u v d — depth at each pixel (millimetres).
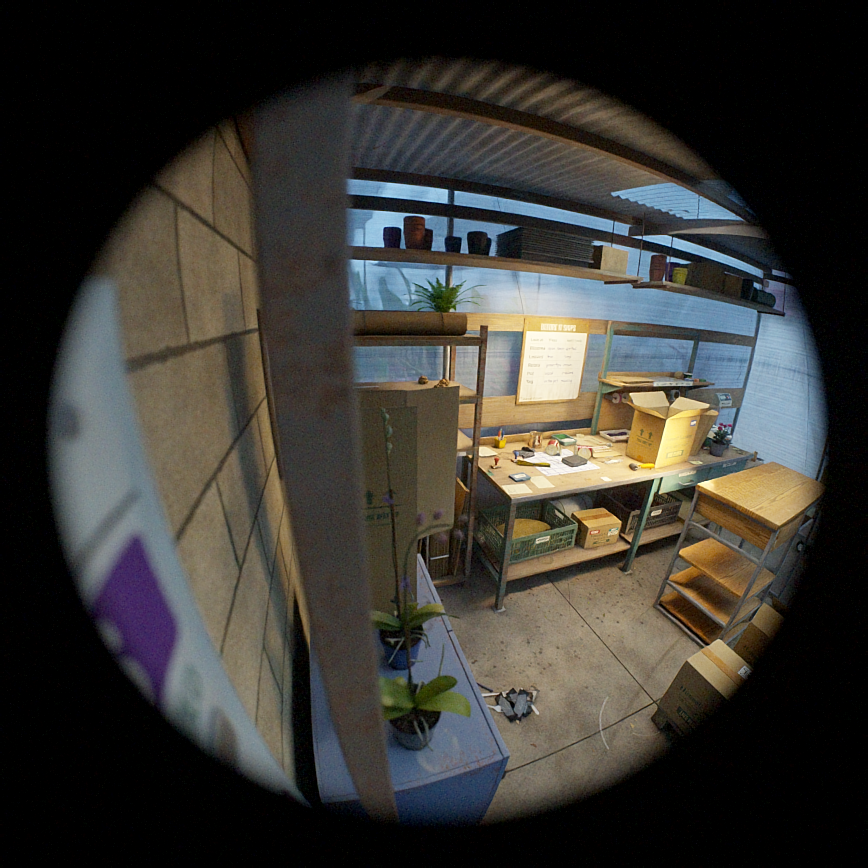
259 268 162
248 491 714
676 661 1781
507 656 1884
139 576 132
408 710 663
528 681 1732
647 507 2333
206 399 503
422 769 634
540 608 2227
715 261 2738
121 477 129
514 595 2340
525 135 1196
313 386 190
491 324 2341
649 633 1994
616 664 1803
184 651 159
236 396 683
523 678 1749
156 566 148
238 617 532
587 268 1993
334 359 188
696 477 2380
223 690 197
